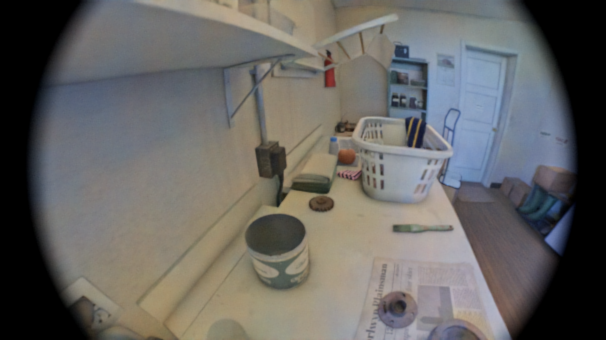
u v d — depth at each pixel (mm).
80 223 142
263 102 586
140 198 249
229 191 514
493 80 1523
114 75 157
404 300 268
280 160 633
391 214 565
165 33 108
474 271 288
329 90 1671
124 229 211
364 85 2185
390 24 1698
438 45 1581
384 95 2147
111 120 184
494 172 1844
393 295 298
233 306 307
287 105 837
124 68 150
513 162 1662
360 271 386
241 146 553
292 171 910
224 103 456
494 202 1640
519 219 1257
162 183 299
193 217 382
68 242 124
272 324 274
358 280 363
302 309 308
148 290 231
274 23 586
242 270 406
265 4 524
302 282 372
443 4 1198
